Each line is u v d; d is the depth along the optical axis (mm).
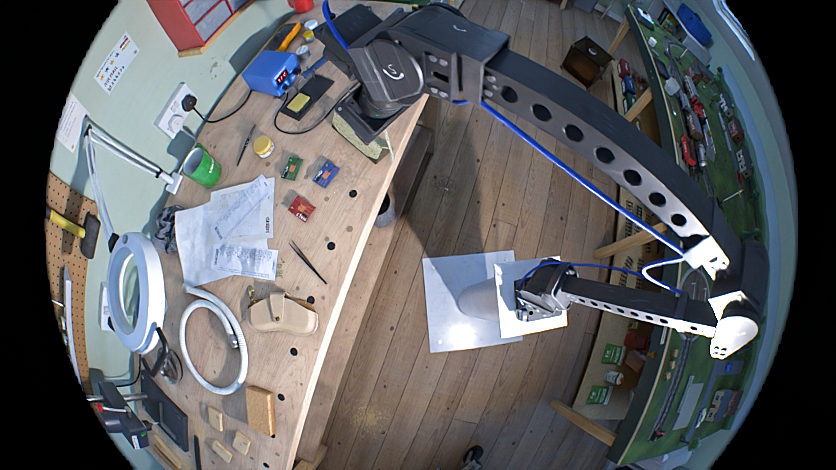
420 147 1371
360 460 1165
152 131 492
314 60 725
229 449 427
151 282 229
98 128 273
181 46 432
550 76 172
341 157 631
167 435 399
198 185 618
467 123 1696
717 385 518
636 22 1101
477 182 1589
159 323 230
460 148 1646
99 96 231
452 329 1370
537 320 565
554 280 450
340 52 244
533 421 1228
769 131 499
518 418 1238
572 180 1604
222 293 544
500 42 168
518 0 2165
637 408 599
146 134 472
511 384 1297
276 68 615
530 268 659
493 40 169
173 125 527
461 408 1265
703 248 137
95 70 168
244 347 501
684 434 478
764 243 623
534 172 1611
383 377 1312
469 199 1562
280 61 622
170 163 611
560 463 1125
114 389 264
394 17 218
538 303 495
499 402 1270
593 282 398
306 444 981
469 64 170
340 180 616
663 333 656
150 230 585
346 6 811
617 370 1128
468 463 1051
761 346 403
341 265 567
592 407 1079
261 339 521
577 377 1290
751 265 103
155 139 516
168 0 247
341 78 699
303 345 521
